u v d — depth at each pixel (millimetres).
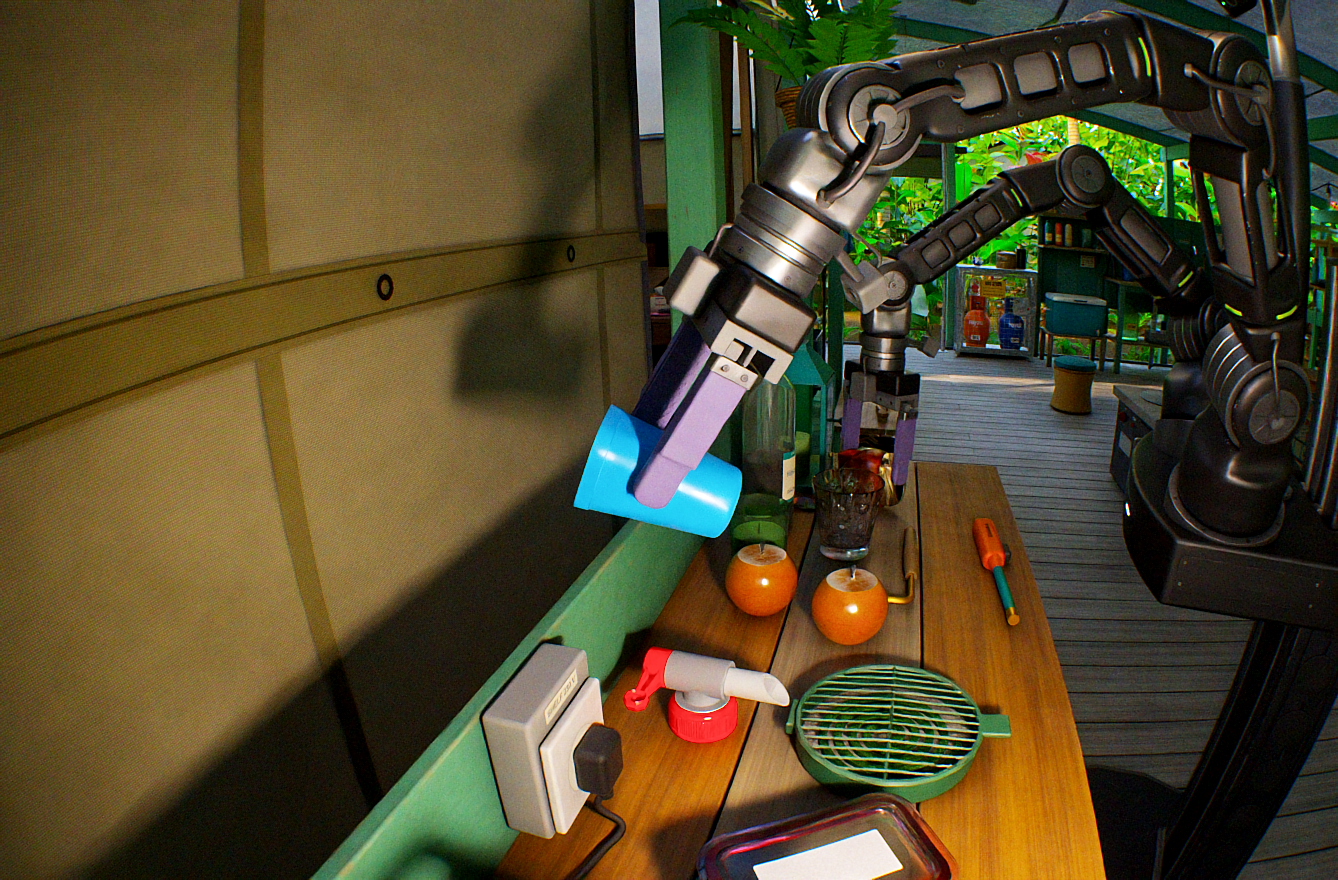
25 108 271
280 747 553
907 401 936
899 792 475
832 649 699
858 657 682
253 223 501
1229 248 466
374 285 665
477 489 892
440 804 376
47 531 336
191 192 432
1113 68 357
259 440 537
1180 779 1345
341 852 300
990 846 425
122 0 316
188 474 461
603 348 1265
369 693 691
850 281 460
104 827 347
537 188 975
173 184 413
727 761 551
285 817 547
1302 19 1736
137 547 413
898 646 693
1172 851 847
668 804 506
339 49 559
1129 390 3151
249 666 523
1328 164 3511
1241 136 371
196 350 457
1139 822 1008
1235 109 357
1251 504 541
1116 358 5761
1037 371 5875
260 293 519
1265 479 526
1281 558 528
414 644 770
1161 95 364
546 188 996
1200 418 618
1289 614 528
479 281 856
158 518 433
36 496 327
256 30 452
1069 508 3034
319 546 618
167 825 406
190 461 462
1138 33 344
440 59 713
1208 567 581
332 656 632
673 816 493
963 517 984
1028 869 396
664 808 502
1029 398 4975
